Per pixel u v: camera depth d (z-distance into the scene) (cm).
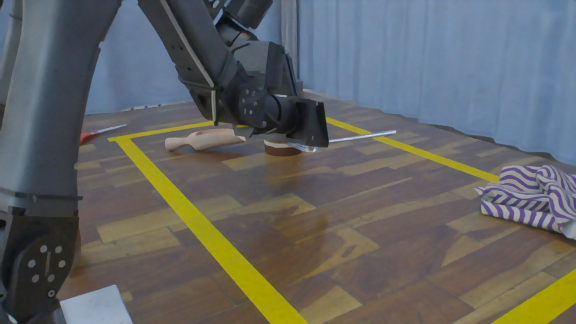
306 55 160.7
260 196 75.8
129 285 52.6
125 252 59.6
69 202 36.8
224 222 67.2
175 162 92.6
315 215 68.7
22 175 33.7
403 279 52.6
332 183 80.4
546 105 90.8
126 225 66.8
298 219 67.6
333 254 58.2
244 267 55.7
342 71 142.9
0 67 74.9
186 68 51.9
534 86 90.2
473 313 46.6
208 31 49.7
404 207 70.7
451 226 64.5
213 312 47.8
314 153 96.1
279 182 81.4
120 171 88.3
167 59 141.6
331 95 150.5
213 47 50.9
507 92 95.9
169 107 140.8
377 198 74.0
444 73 111.1
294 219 67.6
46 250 34.8
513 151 94.8
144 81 141.0
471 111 105.0
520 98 94.6
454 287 50.9
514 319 45.5
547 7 84.9
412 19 114.9
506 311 46.8
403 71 122.2
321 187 78.8
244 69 56.7
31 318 34.1
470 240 60.7
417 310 47.3
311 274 54.0
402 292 50.3
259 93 58.9
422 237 61.7
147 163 92.3
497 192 70.1
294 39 157.7
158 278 53.8
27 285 33.7
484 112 103.8
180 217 69.0
